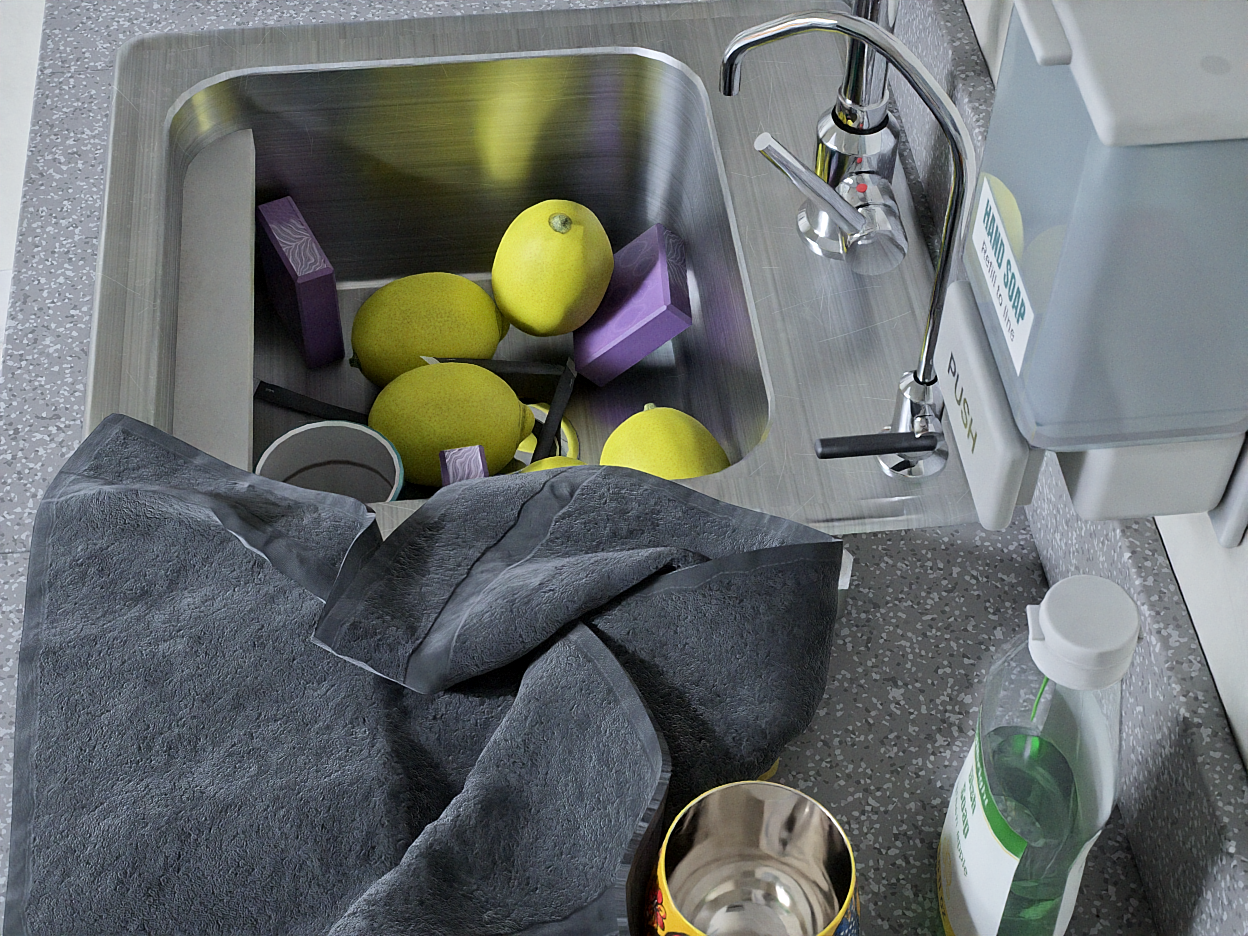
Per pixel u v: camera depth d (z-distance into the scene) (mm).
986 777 707
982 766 712
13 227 2135
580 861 811
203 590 904
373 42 1176
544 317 1184
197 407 1039
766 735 818
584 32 1185
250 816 819
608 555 864
